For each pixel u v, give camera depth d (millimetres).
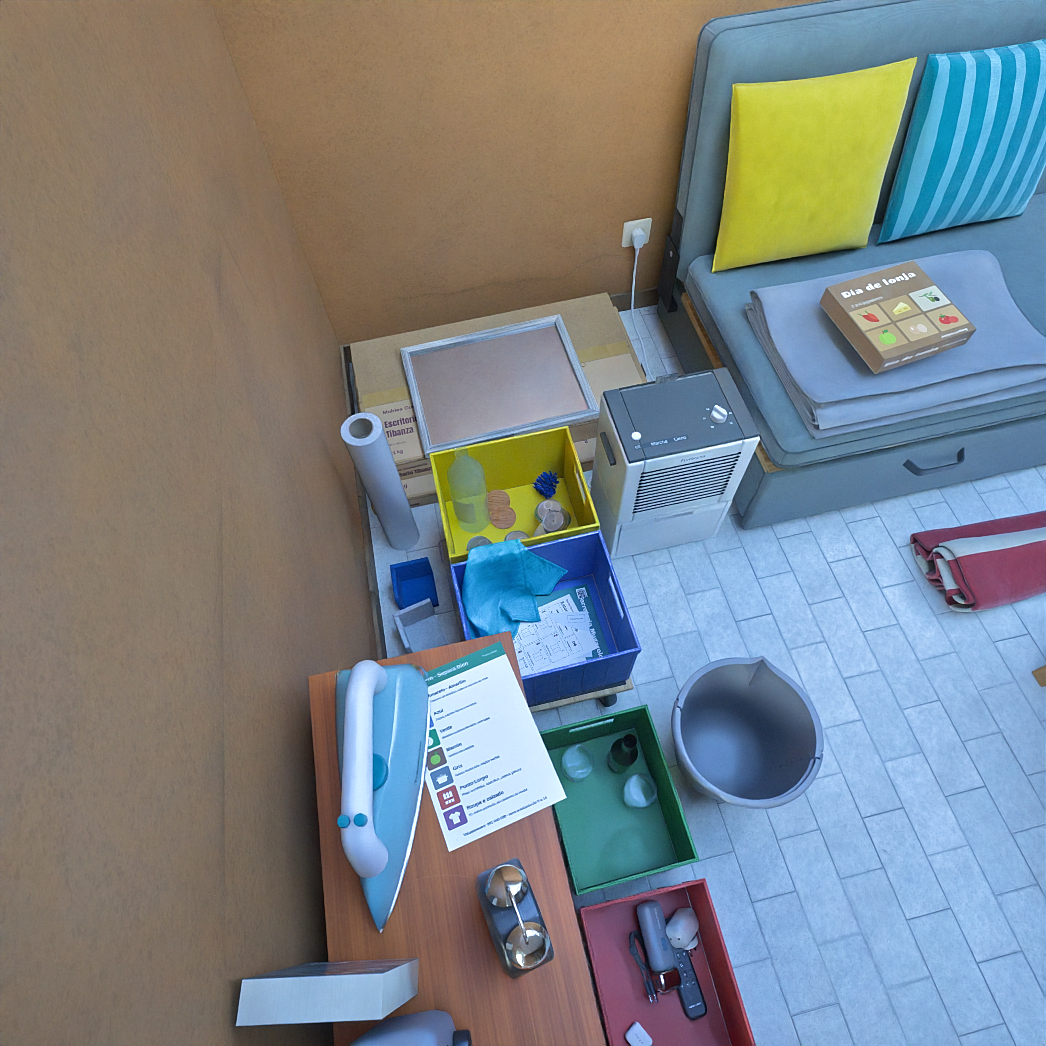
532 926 630
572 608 1592
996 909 1412
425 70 1527
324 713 858
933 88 1522
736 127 1511
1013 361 1475
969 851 1467
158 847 512
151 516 616
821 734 1311
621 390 1523
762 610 1752
